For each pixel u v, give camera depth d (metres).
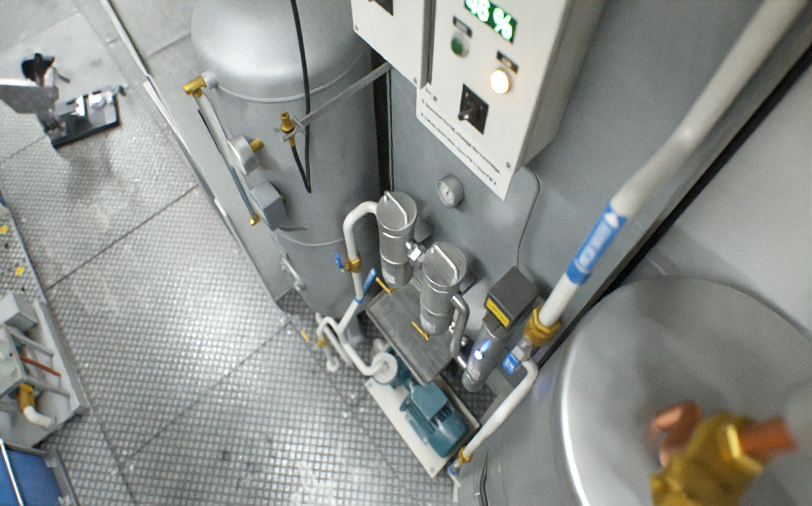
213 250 2.262
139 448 1.845
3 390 1.611
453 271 0.987
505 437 0.867
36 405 1.867
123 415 1.904
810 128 0.508
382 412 1.912
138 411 1.911
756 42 0.359
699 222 0.695
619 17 0.486
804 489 0.480
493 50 0.533
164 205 2.385
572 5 0.439
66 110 2.653
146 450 1.842
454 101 0.652
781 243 0.607
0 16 3.131
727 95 0.402
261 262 1.858
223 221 2.192
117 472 1.804
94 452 1.838
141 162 2.516
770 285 0.653
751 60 0.371
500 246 0.966
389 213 1.054
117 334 2.065
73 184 2.451
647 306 0.598
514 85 0.536
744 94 0.426
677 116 0.493
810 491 0.479
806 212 0.559
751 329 0.573
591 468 0.515
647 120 0.526
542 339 0.660
